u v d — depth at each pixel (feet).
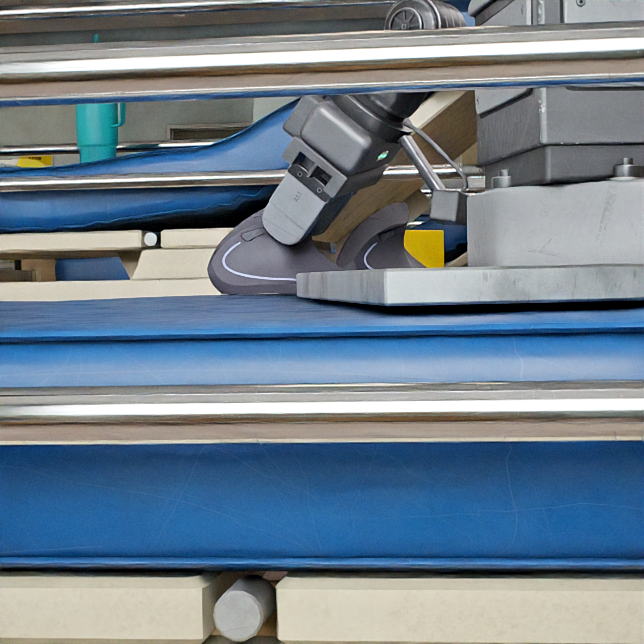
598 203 2.832
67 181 8.651
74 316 2.954
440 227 16.160
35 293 8.932
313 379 2.305
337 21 37.113
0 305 3.535
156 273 8.864
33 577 2.413
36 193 8.883
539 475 2.264
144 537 2.350
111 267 16.721
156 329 2.354
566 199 2.872
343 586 2.340
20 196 8.896
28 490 2.365
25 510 2.367
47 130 45.209
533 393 2.072
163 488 2.338
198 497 2.331
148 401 2.137
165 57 2.115
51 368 2.362
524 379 2.264
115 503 2.348
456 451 2.279
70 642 2.403
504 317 2.358
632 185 2.790
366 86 2.097
